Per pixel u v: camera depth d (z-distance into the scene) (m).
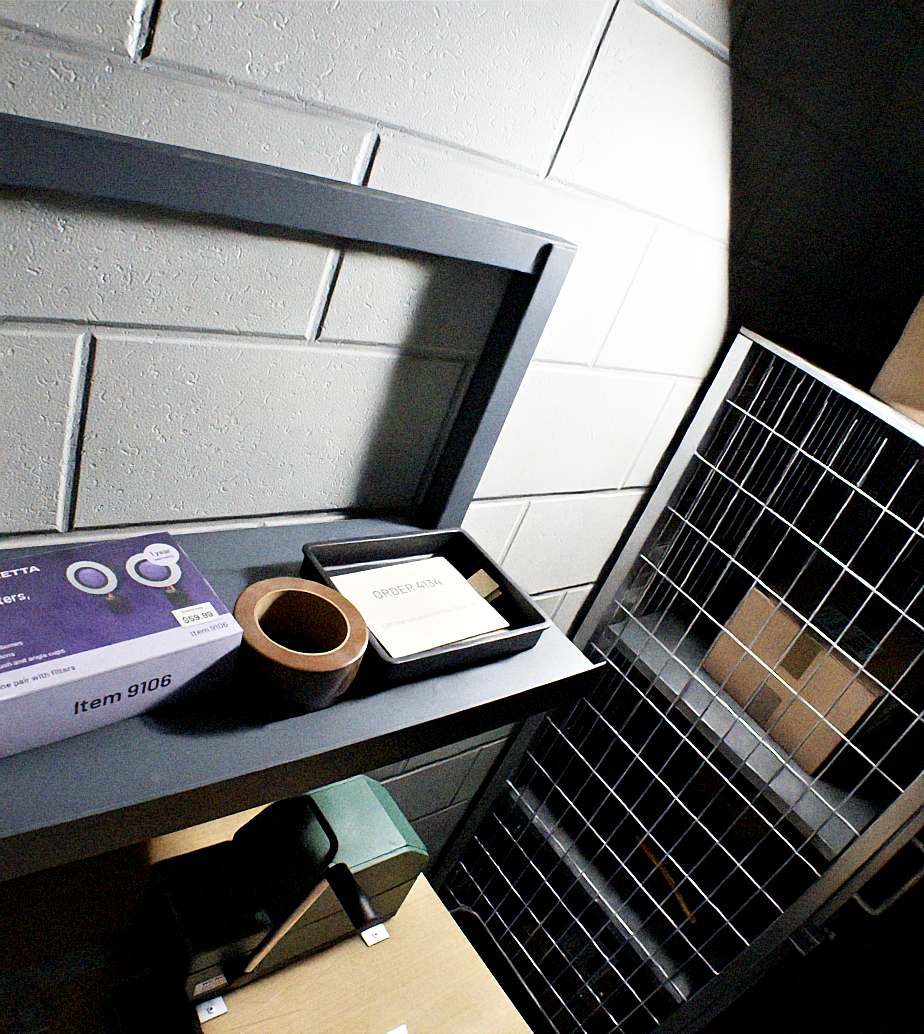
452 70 0.616
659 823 1.639
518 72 0.653
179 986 0.764
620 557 1.286
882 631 1.294
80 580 0.539
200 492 0.727
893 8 0.898
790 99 0.888
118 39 0.459
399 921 1.005
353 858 0.843
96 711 0.495
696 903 1.473
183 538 0.720
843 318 1.330
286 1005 0.852
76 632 0.496
